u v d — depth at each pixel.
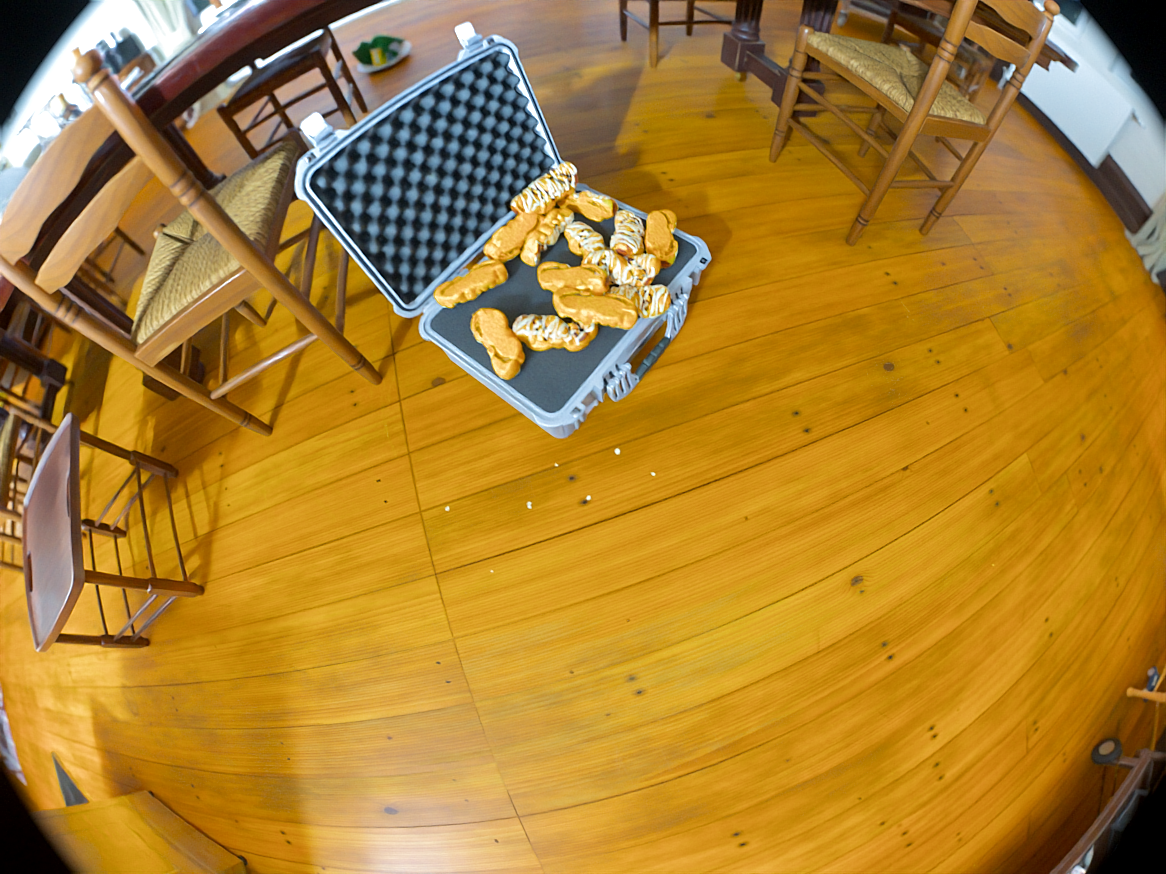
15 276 0.187
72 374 1.151
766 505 0.760
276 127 1.138
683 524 0.763
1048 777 0.441
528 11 1.612
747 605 0.710
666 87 1.201
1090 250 0.928
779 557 0.729
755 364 0.845
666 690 0.677
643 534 0.763
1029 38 0.251
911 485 0.742
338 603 0.759
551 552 0.765
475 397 0.868
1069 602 0.593
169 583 0.670
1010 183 1.040
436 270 0.775
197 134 1.788
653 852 0.573
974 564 0.673
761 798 0.591
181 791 0.598
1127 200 0.882
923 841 0.484
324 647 0.732
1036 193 1.031
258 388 0.934
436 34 1.609
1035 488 0.698
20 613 0.774
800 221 0.961
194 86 0.299
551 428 0.771
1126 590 0.544
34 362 0.829
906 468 0.753
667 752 0.640
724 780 0.612
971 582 0.663
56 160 0.136
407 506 0.810
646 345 0.874
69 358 1.206
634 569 0.746
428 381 0.889
